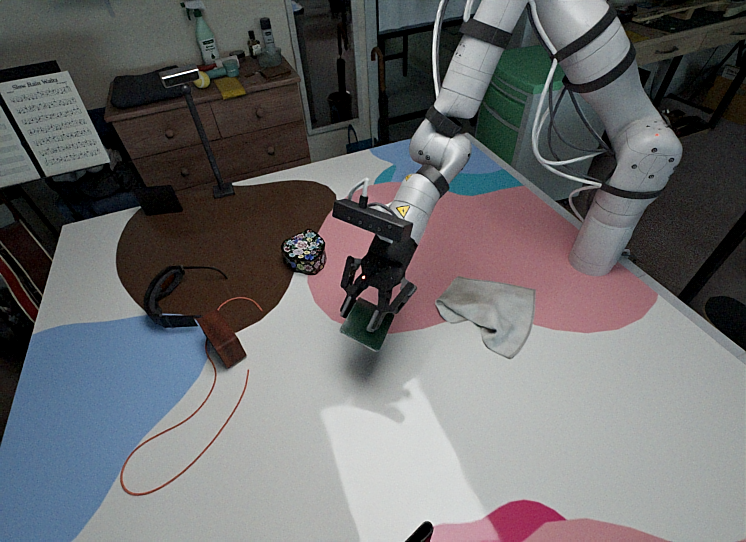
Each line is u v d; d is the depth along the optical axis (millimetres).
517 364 739
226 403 723
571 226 999
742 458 603
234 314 871
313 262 910
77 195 1799
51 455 678
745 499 566
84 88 1801
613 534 547
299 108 1788
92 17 1651
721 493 573
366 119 2424
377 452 645
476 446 641
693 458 607
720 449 614
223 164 1829
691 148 2715
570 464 613
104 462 663
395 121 2864
